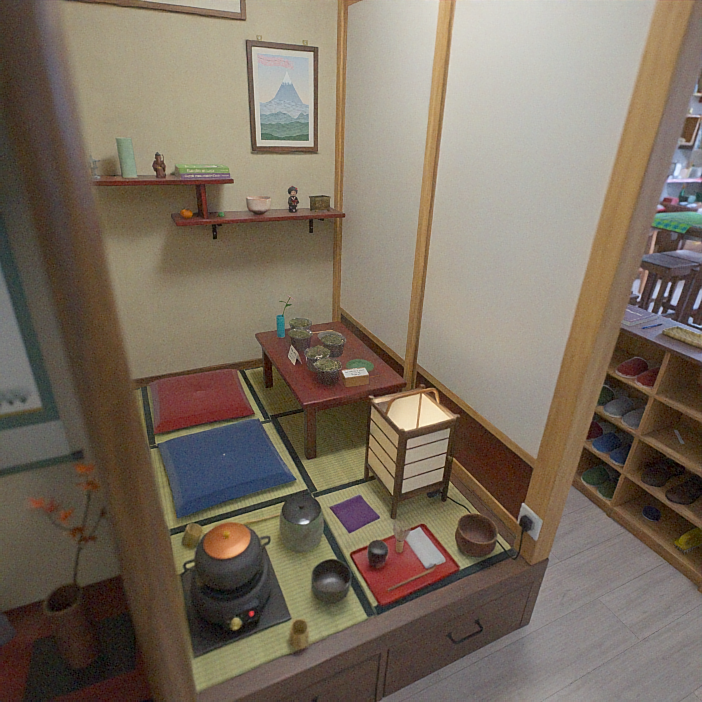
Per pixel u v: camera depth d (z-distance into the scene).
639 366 2.111
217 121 2.111
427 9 1.588
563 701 1.552
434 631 1.445
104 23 1.810
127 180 1.885
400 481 1.637
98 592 1.348
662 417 2.091
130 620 1.270
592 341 1.194
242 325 2.571
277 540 1.603
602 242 1.125
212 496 1.705
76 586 1.128
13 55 0.518
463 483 1.888
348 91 2.185
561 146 1.246
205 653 1.256
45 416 1.105
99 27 1.808
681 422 2.175
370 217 2.187
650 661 1.679
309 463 1.965
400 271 2.021
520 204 1.405
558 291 1.330
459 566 1.514
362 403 2.393
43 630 1.245
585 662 1.667
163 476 1.864
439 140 1.694
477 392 1.735
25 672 1.151
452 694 1.559
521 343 1.493
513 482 1.640
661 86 0.952
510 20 1.330
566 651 1.700
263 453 1.906
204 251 2.322
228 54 2.023
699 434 2.096
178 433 2.116
